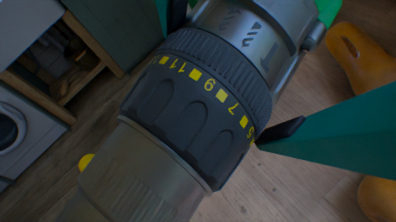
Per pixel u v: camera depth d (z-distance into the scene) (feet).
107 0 5.442
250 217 1.110
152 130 0.275
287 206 1.068
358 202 0.892
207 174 0.285
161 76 0.294
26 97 5.896
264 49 0.306
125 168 0.270
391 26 1.238
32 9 4.963
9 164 6.514
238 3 0.316
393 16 1.257
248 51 0.298
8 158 6.409
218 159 0.289
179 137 0.270
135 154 0.275
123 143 0.286
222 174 0.299
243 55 0.299
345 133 0.185
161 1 0.304
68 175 6.090
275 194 1.110
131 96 0.316
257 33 0.305
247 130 0.304
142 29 6.235
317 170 1.083
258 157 1.219
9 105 5.691
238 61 0.292
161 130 0.269
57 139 6.936
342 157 0.205
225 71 0.286
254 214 1.109
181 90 0.279
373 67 0.995
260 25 0.308
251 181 1.180
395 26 1.229
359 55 1.060
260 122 0.318
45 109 6.324
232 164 0.316
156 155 0.274
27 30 5.115
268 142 0.337
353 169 0.204
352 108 0.210
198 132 0.272
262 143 0.358
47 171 6.492
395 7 1.274
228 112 0.283
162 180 0.270
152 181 0.267
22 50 5.266
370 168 0.184
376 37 1.244
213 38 0.299
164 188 0.270
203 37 0.302
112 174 0.271
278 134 0.301
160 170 0.271
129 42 6.243
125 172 0.269
